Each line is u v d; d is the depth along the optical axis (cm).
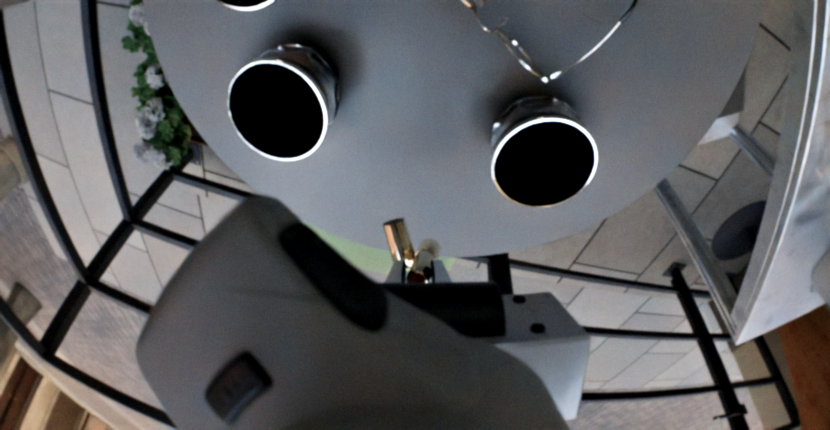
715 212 146.7
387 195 38.8
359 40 29.2
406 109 33.2
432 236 42.5
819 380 83.8
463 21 28.7
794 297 51.9
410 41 29.5
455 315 13.5
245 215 7.0
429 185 38.2
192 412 6.3
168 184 105.2
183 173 109.0
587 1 27.8
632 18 28.6
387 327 7.6
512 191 31.7
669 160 37.3
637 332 126.3
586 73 31.6
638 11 28.2
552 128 28.2
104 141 68.6
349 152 35.6
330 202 39.2
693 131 35.3
